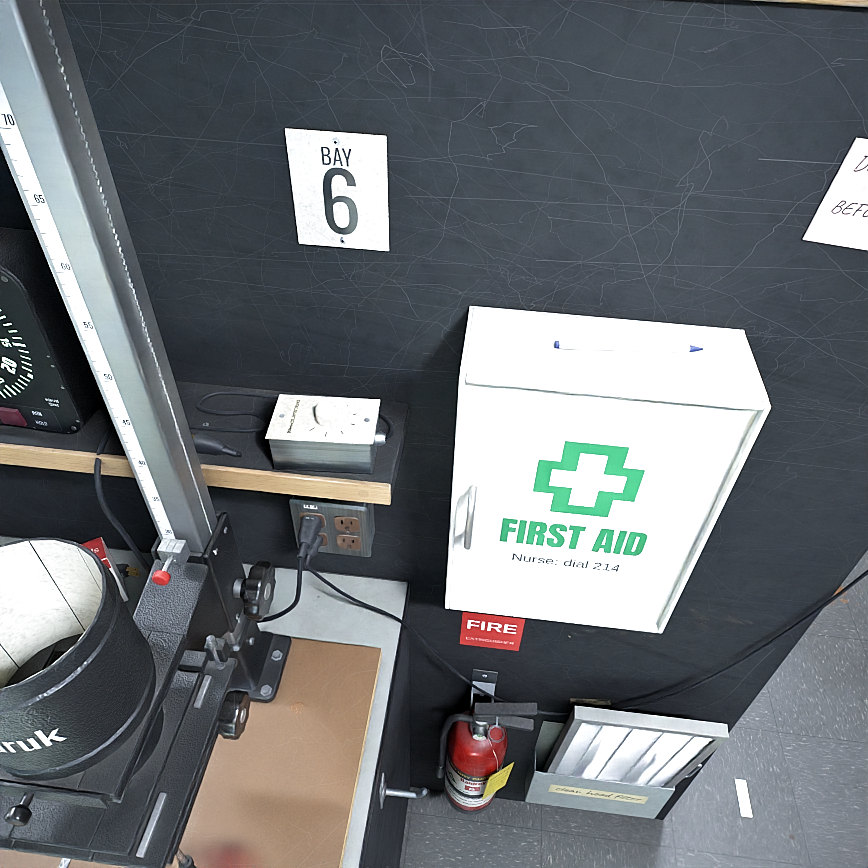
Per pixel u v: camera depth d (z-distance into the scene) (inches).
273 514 38.37
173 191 25.62
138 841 21.00
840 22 19.68
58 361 26.49
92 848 20.42
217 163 24.68
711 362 25.29
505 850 60.93
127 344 20.78
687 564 30.24
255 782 31.75
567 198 24.11
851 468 31.22
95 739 19.01
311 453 27.35
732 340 26.36
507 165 23.56
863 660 75.53
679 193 23.55
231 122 23.61
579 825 62.59
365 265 26.86
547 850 61.03
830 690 72.86
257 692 34.40
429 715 53.62
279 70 22.28
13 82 15.76
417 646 46.55
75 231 18.28
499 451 27.01
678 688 46.46
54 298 25.77
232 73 22.51
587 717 44.23
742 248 24.65
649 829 62.52
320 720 33.94
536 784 55.84
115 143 24.60
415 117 22.81
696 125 22.00
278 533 39.53
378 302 27.97
